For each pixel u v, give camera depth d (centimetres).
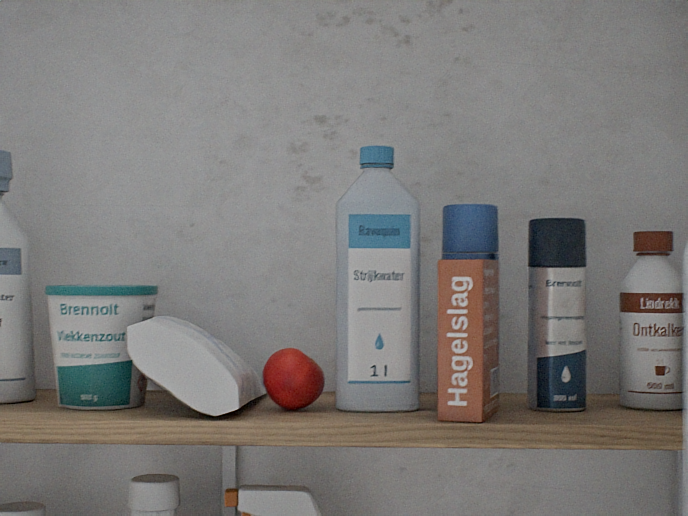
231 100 121.9
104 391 103.8
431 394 118.1
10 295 108.8
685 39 119.4
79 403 103.9
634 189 119.5
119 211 122.4
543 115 120.1
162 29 122.4
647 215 119.4
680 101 119.3
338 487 120.8
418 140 120.8
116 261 122.4
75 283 122.6
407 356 102.8
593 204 119.7
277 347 121.3
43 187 122.9
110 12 122.7
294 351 103.3
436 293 120.5
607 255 119.5
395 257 102.7
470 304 96.1
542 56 120.2
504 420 97.7
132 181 122.4
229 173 121.8
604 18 119.8
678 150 119.3
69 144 122.8
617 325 119.4
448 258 106.7
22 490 122.7
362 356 102.5
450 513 120.1
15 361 108.9
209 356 97.6
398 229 102.8
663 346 104.0
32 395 110.5
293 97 121.6
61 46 123.0
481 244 105.6
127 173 122.4
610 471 119.3
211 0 122.2
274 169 121.6
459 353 96.4
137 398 106.3
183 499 121.7
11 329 108.8
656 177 119.4
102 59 122.7
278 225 121.5
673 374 104.2
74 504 122.3
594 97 119.8
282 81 121.6
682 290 104.9
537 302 104.1
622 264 119.5
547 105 120.1
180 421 96.7
